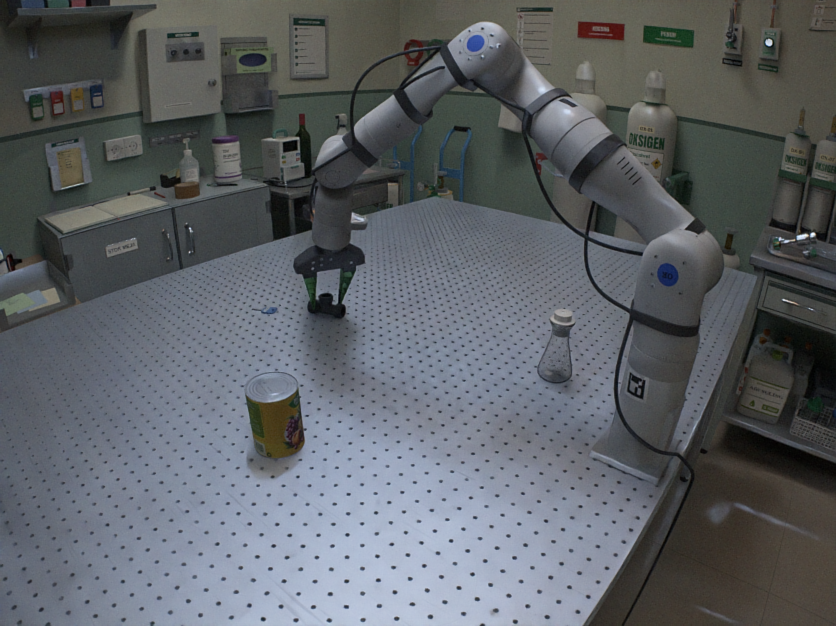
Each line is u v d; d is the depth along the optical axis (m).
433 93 0.756
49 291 1.445
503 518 0.630
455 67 0.724
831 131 1.565
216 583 0.522
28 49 1.520
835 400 1.717
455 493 0.672
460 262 1.468
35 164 1.697
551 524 0.618
